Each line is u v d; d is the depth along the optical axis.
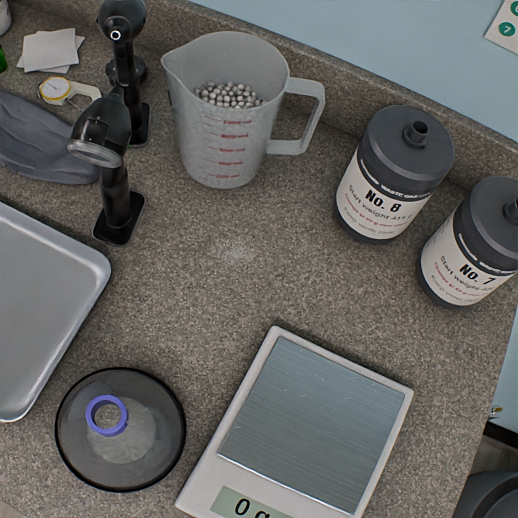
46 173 0.618
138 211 0.592
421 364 0.515
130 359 0.515
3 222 0.585
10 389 0.491
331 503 0.419
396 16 0.516
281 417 0.461
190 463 0.465
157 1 0.645
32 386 0.494
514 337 0.859
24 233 0.579
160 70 0.712
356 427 0.455
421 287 0.560
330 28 0.574
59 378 0.502
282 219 0.600
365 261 0.576
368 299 0.553
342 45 0.585
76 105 0.678
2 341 0.516
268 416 0.461
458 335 0.531
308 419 0.460
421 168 0.459
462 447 0.468
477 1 0.449
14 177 0.620
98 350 0.519
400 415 0.464
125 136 0.437
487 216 0.436
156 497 0.447
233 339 0.529
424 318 0.542
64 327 0.527
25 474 0.452
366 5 0.525
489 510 1.012
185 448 0.472
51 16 0.768
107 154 0.425
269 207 0.608
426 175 0.457
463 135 0.565
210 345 0.525
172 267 0.568
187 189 0.617
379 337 0.531
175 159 0.638
